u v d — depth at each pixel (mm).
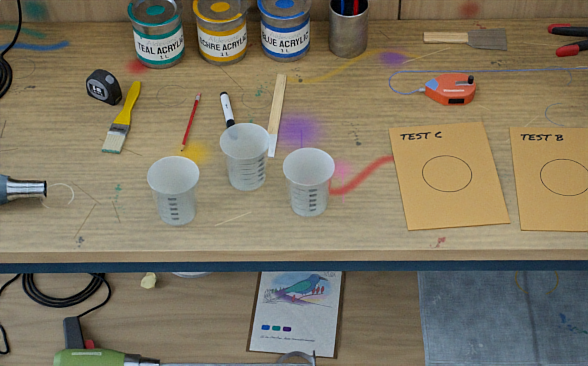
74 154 2451
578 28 2660
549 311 3023
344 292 3078
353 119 2509
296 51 2614
